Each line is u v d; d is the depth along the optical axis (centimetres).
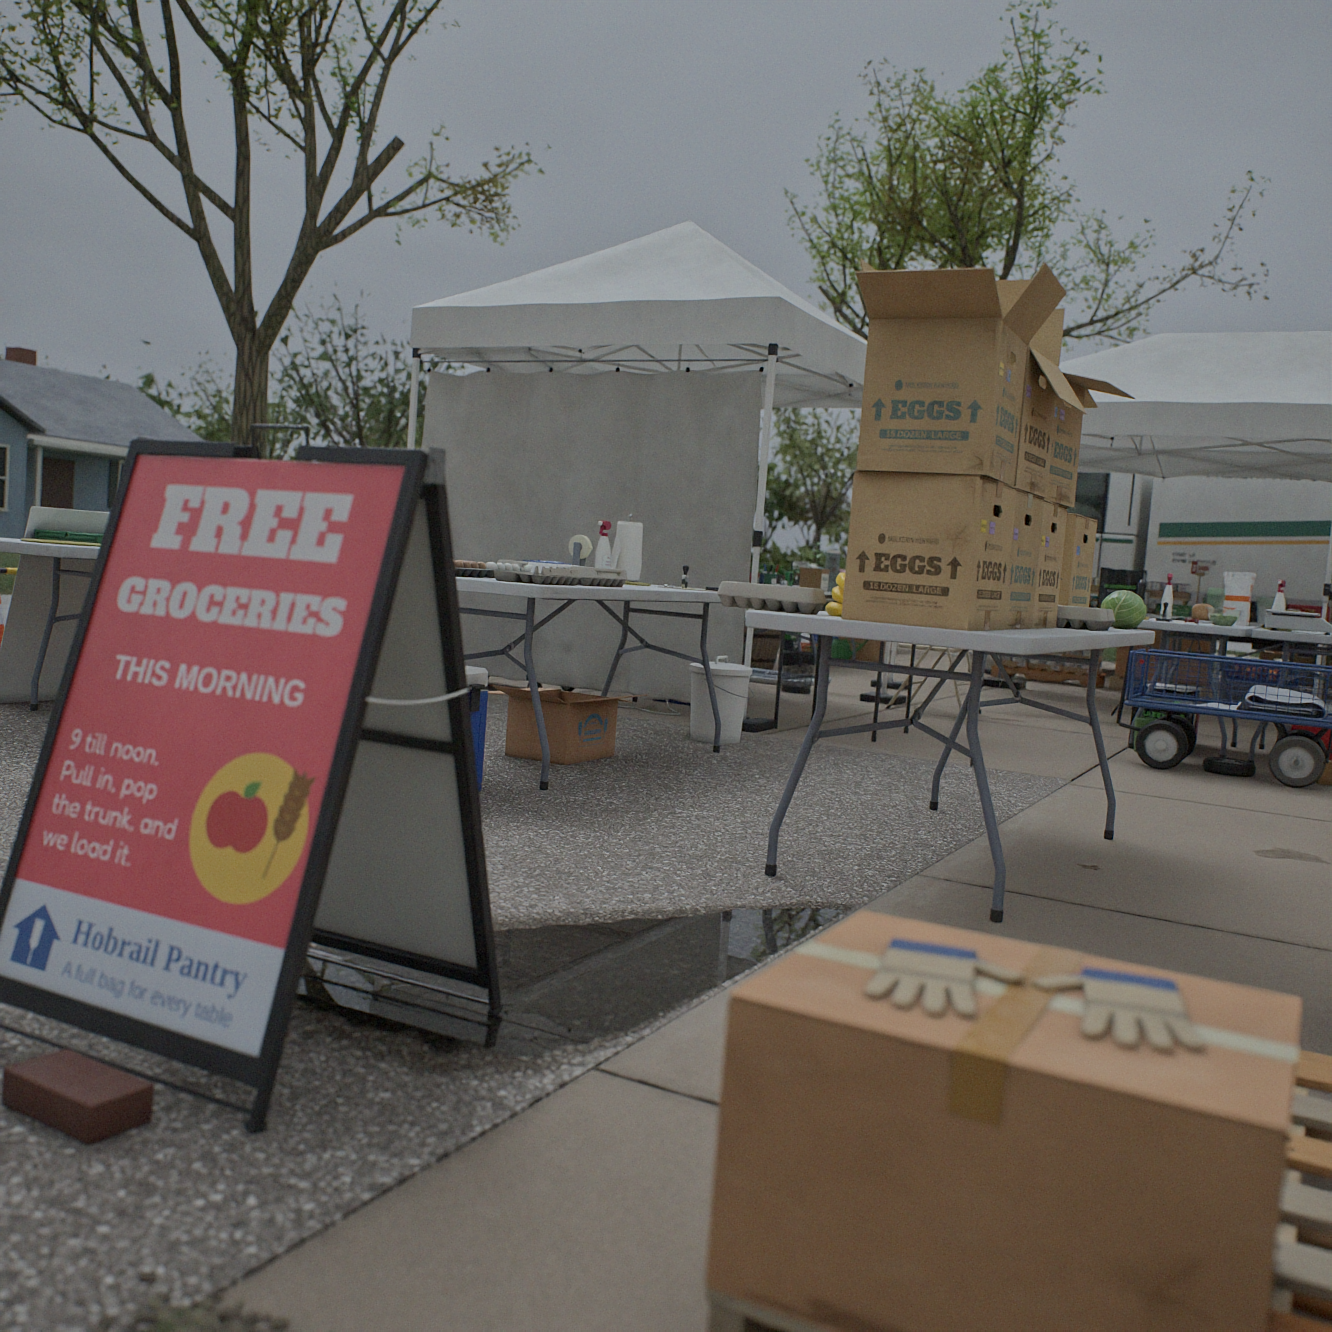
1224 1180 107.3
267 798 195.2
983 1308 117.1
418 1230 159.5
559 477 747.3
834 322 854.9
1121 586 1040.1
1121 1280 111.4
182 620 212.0
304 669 198.5
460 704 215.1
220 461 217.5
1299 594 1261.4
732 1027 128.0
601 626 734.9
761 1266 127.2
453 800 224.4
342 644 196.6
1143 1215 110.4
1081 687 1195.6
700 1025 238.4
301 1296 143.8
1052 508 382.8
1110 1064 116.5
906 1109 119.9
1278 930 342.6
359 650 194.2
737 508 693.1
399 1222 161.1
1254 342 1018.3
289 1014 185.1
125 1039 194.3
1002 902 328.2
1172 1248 109.4
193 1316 137.8
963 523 312.2
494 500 769.6
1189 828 488.0
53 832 212.2
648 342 707.5
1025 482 348.1
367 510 201.2
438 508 204.7
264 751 197.8
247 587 207.7
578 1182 174.9
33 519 553.8
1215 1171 107.6
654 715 717.7
